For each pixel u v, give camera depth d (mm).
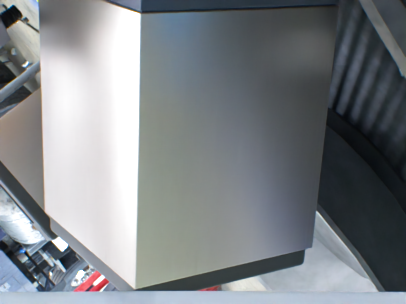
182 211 216
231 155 218
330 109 314
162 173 208
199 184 216
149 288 219
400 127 281
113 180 216
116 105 207
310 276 390
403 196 306
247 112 217
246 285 6187
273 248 239
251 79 214
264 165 226
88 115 222
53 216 256
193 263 224
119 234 218
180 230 218
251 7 207
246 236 231
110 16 202
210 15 200
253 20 208
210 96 208
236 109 214
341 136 305
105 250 227
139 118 199
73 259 11077
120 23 198
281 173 231
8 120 393
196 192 216
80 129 228
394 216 289
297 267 394
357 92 288
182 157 210
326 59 225
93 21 210
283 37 215
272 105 220
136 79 196
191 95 205
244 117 217
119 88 204
